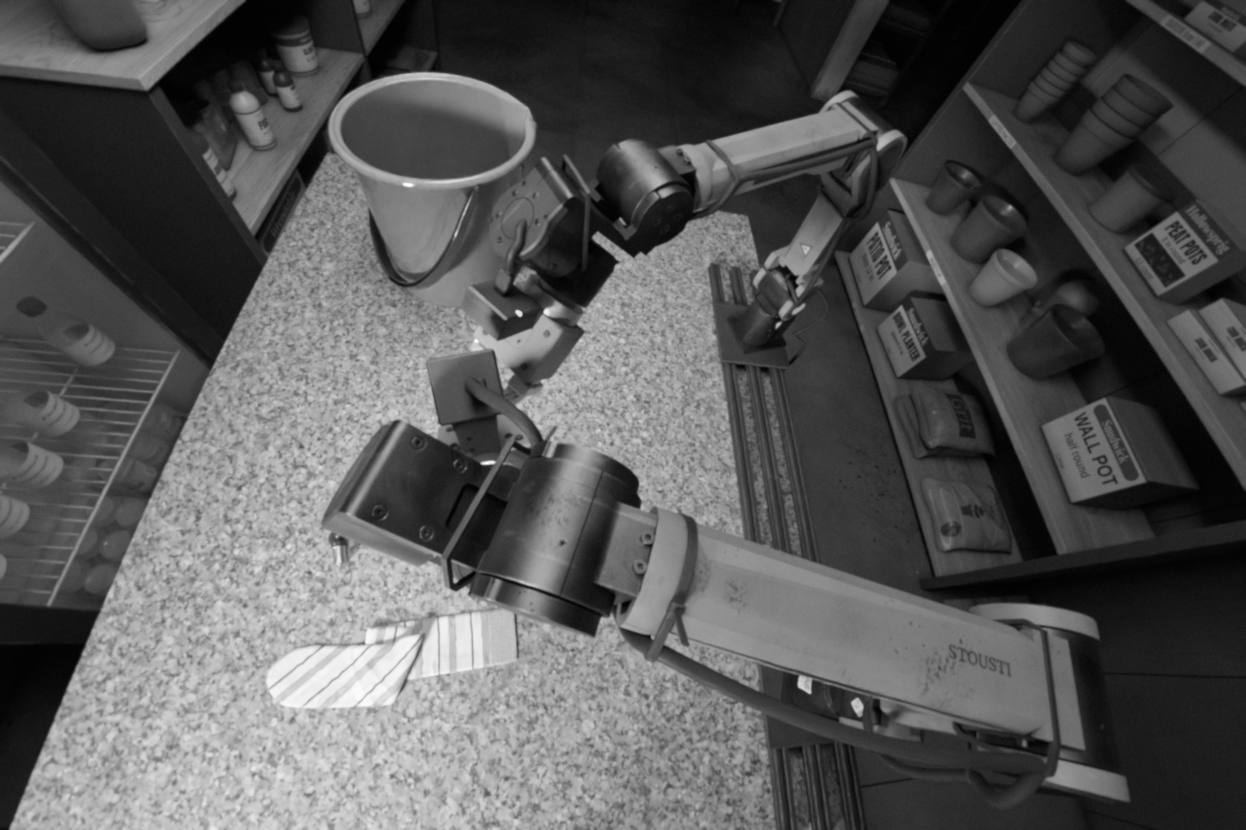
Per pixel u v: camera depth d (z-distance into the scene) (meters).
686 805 0.490
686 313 0.852
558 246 0.324
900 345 1.770
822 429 1.715
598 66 2.733
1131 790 1.121
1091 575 1.300
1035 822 1.187
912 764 1.207
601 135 2.355
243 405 0.602
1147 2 0.985
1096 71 1.358
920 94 3.752
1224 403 0.827
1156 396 1.178
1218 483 1.032
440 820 0.441
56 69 0.655
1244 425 0.807
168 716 0.430
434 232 0.596
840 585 0.193
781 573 0.191
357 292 0.728
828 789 0.524
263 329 0.662
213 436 0.574
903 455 1.623
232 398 0.603
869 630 0.186
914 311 1.700
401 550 0.209
